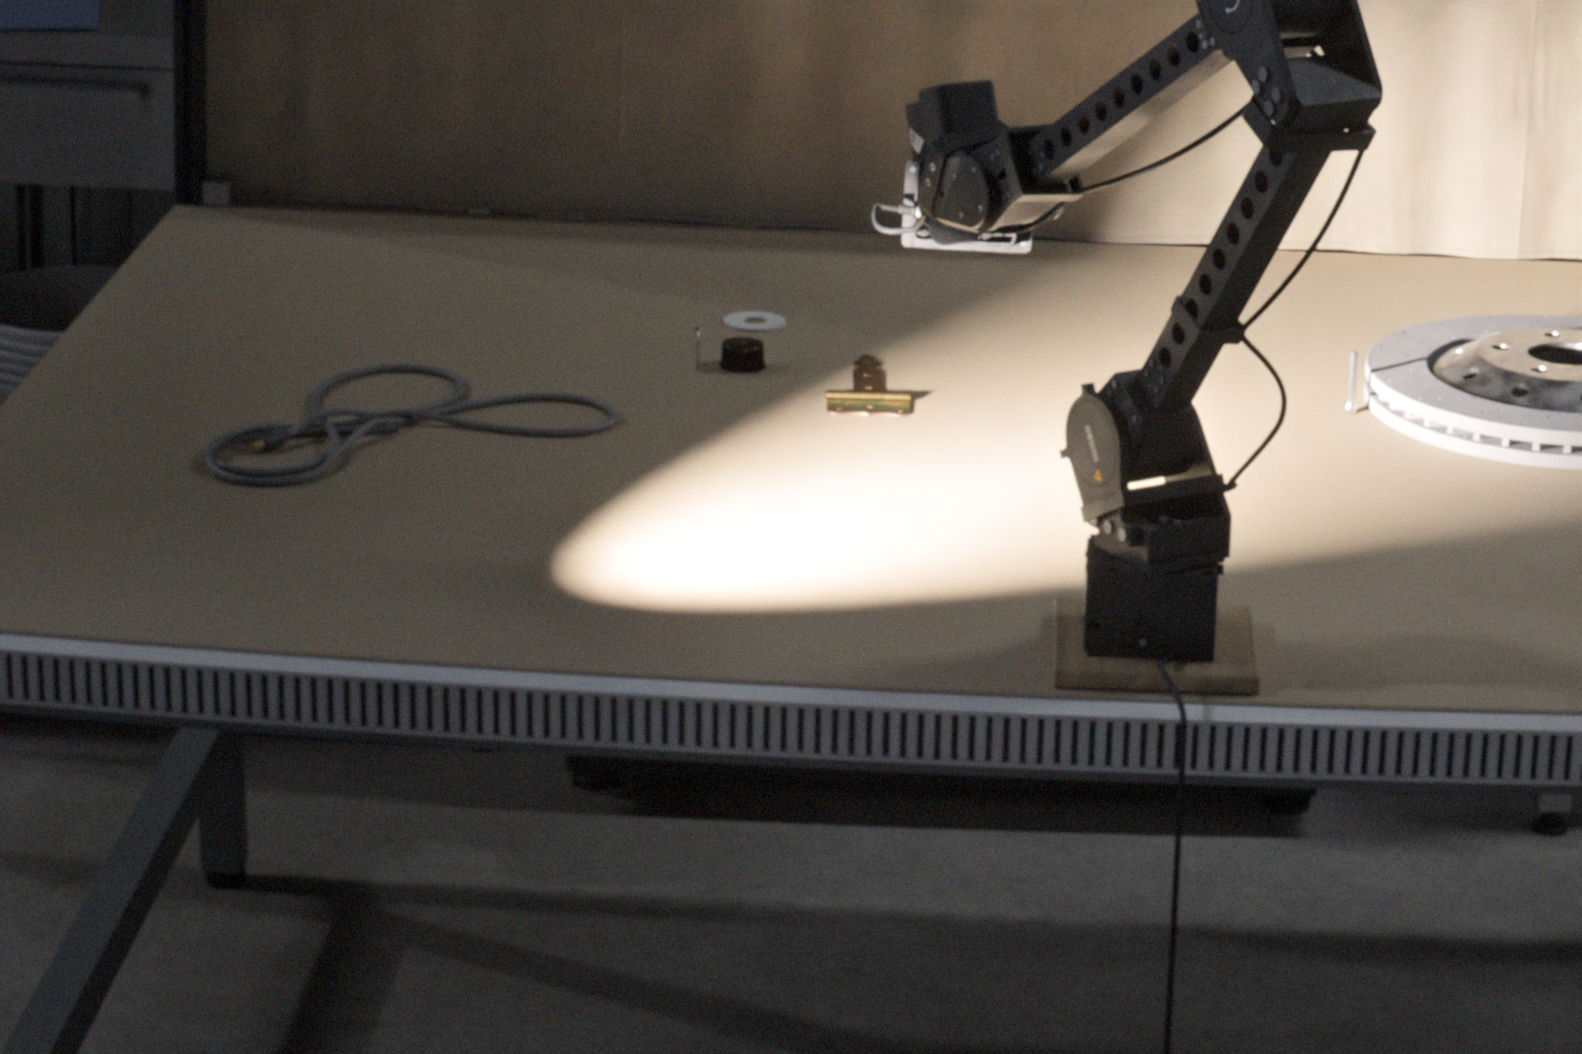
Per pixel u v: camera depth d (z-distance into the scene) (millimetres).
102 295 3568
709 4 3928
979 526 3105
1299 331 3710
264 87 3930
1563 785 2798
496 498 3091
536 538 3005
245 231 3825
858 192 3968
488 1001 3837
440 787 4369
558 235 3890
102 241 4939
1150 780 2783
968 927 4107
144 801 3731
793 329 3618
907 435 3325
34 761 4325
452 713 2708
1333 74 2620
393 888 4086
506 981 3887
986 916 4138
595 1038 3777
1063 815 4425
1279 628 2915
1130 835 4380
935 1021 3876
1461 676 2835
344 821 4249
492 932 4000
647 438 3270
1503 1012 3970
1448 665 2856
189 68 3885
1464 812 4497
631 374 3446
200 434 3191
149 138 4281
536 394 3349
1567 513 3216
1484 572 3063
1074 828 4390
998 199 2917
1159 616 2794
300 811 4265
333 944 3933
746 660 2781
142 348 3415
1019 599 2944
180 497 3031
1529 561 3093
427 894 4079
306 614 2801
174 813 3710
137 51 4247
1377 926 4170
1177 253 3965
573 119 3943
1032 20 3952
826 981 3951
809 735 2722
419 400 3328
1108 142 2846
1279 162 2679
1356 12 2642
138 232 4940
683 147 3960
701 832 4306
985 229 2936
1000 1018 3893
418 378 3390
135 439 3163
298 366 3398
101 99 4233
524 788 4388
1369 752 2744
